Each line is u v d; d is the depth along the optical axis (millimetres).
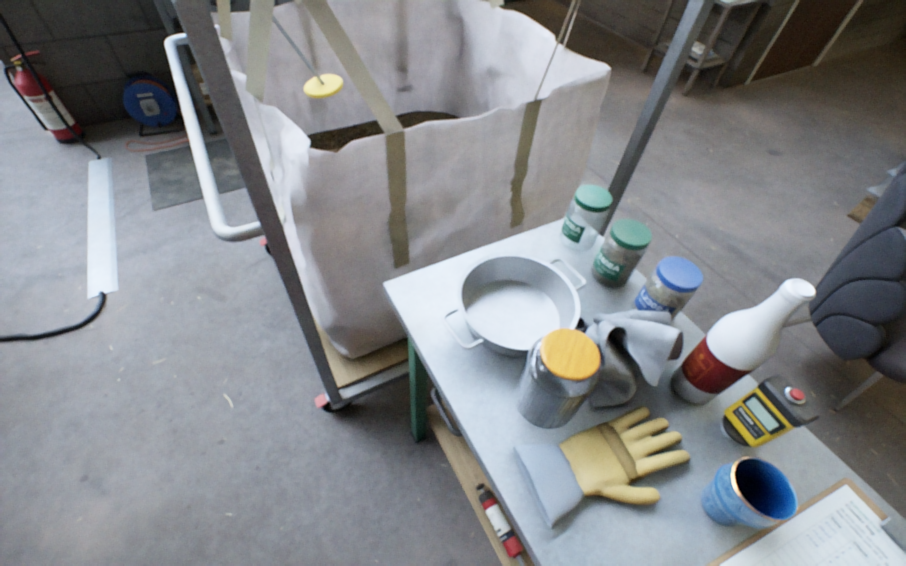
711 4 907
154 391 1605
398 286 875
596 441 656
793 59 3622
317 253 1025
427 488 1425
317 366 1192
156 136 2709
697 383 692
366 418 1572
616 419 683
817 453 685
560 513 590
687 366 705
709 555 586
